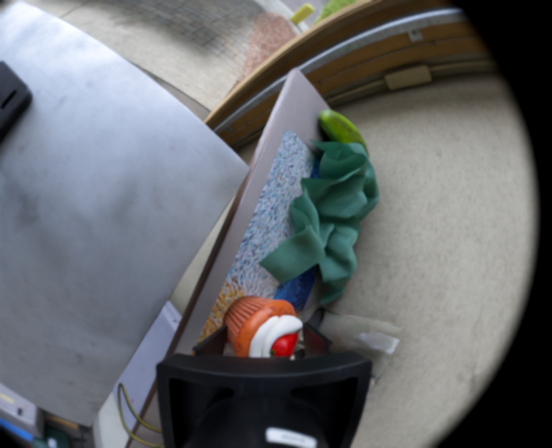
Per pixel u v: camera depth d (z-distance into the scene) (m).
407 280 0.182
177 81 1.038
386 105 0.319
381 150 0.313
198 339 0.154
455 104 0.113
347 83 0.403
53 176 0.068
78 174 0.076
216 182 0.121
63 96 0.064
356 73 0.339
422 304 0.139
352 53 0.286
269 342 0.117
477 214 0.085
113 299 0.086
